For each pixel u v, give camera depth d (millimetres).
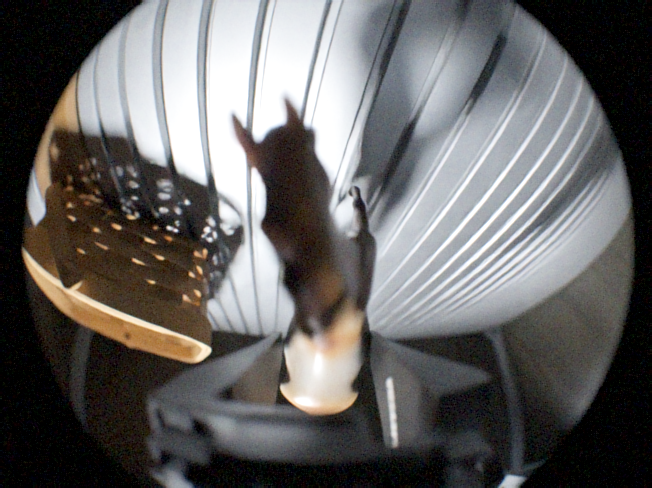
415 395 58
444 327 615
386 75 122
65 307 193
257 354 82
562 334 454
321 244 50
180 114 131
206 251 251
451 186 198
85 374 307
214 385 52
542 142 145
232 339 554
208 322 192
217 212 232
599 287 337
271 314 445
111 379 350
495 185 194
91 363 342
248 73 116
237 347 544
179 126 139
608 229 253
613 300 258
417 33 95
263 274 316
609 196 176
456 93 126
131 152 146
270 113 142
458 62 107
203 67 113
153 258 178
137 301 139
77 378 262
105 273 131
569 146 140
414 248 280
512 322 695
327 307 65
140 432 297
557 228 251
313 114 146
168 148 158
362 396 534
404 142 170
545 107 117
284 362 552
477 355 686
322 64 124
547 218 234
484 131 148
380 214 228
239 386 60
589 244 298
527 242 278
